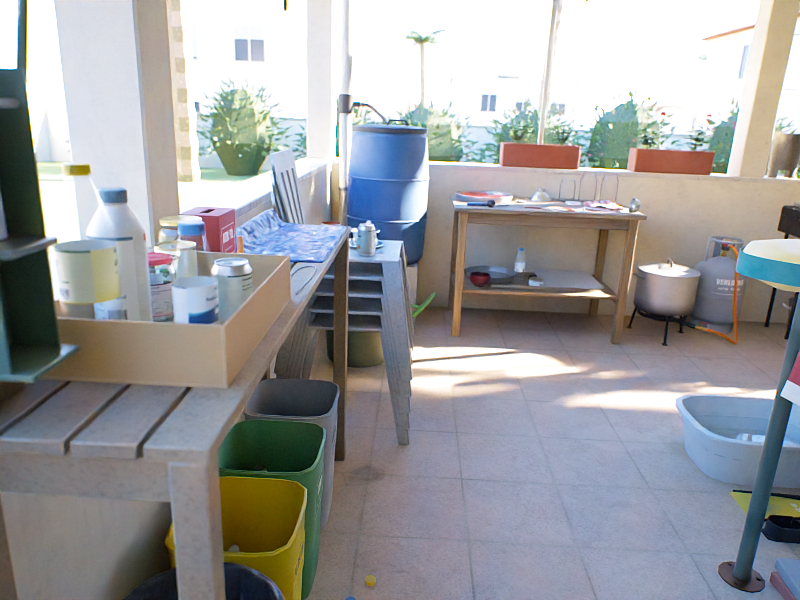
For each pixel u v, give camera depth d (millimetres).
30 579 921
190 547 726
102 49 1189
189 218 1277
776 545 1896
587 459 2334
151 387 831
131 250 919
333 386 1954
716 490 2169
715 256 3873
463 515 1978
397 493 2078
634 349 3483
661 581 1728
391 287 2258
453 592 1657
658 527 1958
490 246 3990
